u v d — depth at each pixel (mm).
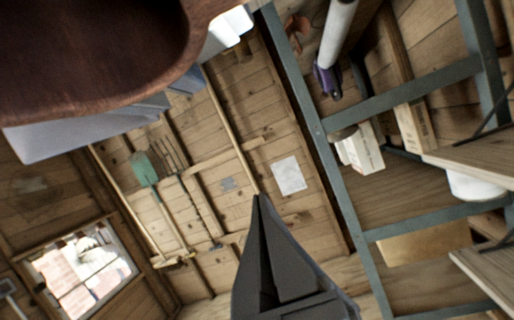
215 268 1779
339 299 80
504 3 319
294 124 1298
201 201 1628
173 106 1467
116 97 117
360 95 1225
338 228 1422
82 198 1544
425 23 572
